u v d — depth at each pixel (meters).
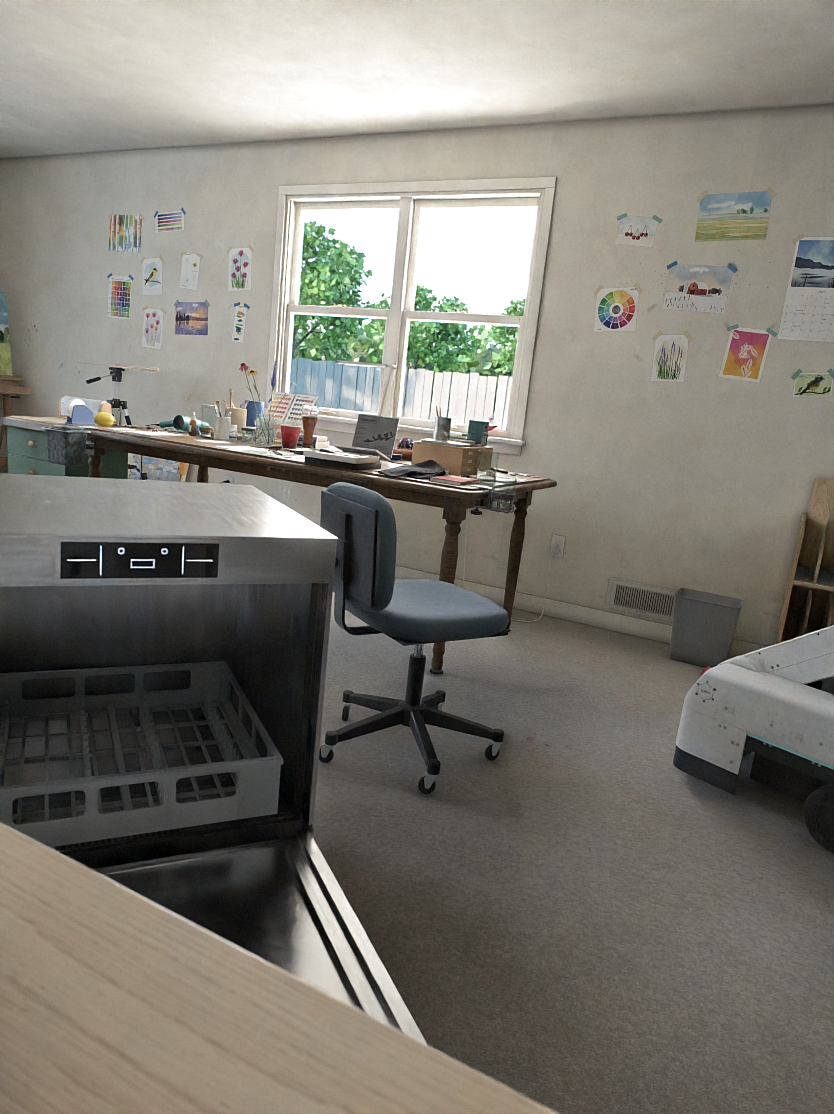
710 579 3.662
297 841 1.321
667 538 3.728
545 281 3.830
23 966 0.403
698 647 3.452
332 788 2.065
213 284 4.792
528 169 3.792
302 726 1.346
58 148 5.087
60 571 1.071
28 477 1.525
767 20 2.592
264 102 3.851
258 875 1.222
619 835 1.984
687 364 3.577
